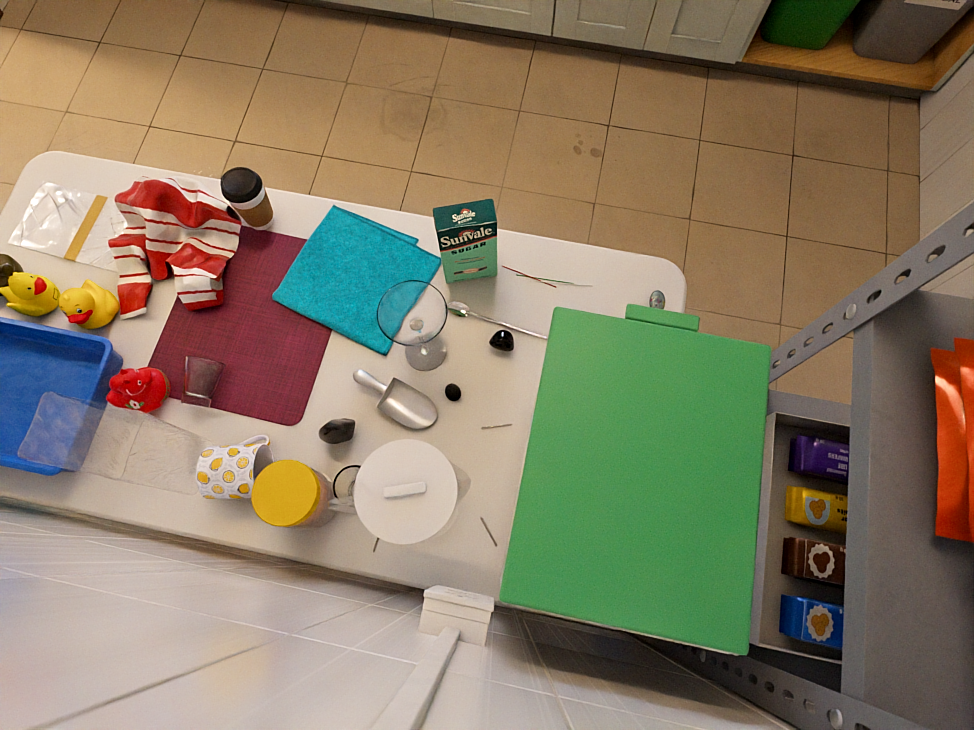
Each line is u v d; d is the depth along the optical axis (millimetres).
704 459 533
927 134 1938
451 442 956
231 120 2030
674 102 2031
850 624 466
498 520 920
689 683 648
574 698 440
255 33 2136
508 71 2076
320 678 344
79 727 210
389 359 997
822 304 1813
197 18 2159
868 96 2029
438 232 874
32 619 337
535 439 540
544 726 344
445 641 504
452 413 969
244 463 869
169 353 1002
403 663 433
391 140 1999
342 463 948
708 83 2052
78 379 989
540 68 2078
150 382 928
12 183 1967
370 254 1043
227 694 280
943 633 445
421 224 1070
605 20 1912
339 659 402
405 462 722
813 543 732
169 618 415
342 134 2008
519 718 350
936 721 429
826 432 808
